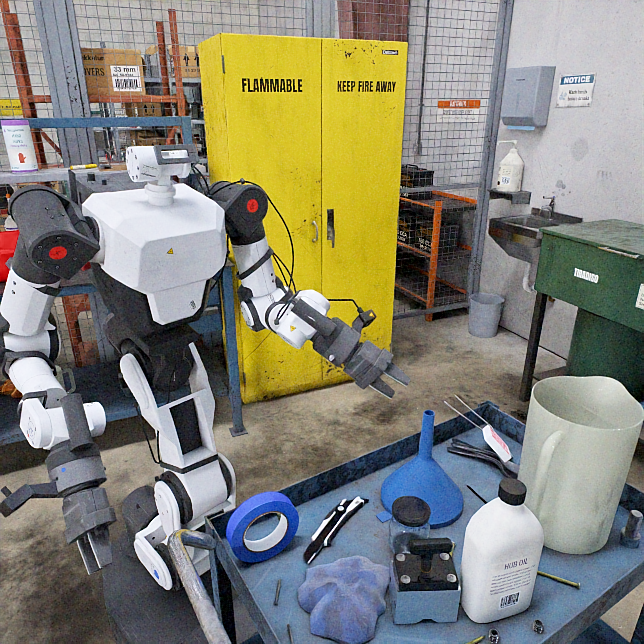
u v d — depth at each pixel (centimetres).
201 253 109.7
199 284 114.6
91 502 86.3
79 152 258.4
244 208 119.0
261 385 282.2
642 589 176.8
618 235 238.4
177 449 124.6
